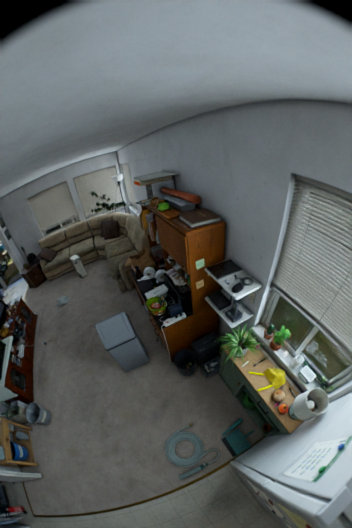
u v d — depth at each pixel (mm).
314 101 335
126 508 964
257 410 1562
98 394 1926
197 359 2113
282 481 418
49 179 3029
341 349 792
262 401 1194
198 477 1247
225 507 976
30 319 2679
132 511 945
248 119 653
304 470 389
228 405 1785
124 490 1121
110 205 4081
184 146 1255
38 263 3548
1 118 154
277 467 578
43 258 3488
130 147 2458
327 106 310
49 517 622
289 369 1226
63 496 918
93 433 1568
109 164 3602
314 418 868
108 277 3611
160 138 1509
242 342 1432
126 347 1830
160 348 2379
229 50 149
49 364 2207
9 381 1483
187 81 343
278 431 1180
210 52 164
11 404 1441
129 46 114
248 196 978
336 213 595
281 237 931
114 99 406
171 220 1345
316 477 296
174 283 1819
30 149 603
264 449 1036
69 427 1583
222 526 811
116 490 1110
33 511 594
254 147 742
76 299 3208
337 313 767
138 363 2137
